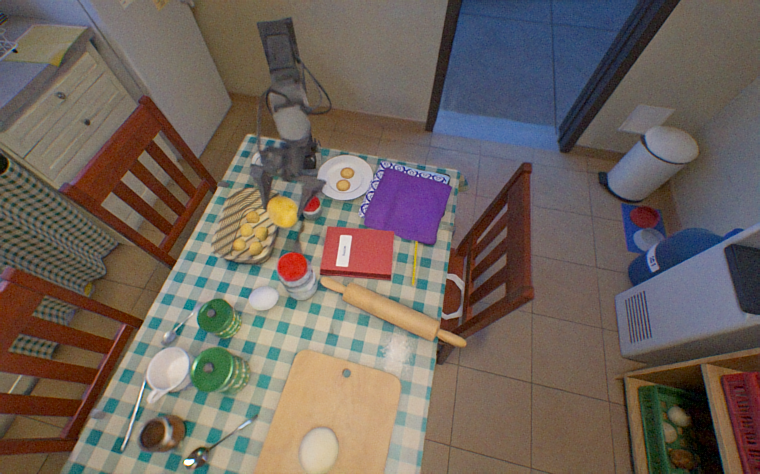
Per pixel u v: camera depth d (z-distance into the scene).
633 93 1.744
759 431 0.940
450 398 1.501
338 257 0.994
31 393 1.541
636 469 1.299
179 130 1.928
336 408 0.799
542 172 2.095
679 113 1.777
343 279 0.974
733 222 1.522
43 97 1.304
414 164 1.173
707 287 1.185
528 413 1.468
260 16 1.858
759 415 0.948
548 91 2.446
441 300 0.939
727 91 1.631
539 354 1.583
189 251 1.026
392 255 0.995
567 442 1.414
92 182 0.920
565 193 2.017
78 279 1.661
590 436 1.422
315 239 1.038
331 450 0.721
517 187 0.887
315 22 1.815
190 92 1.954
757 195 1.439
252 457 0.771
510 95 2.433
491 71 2.564
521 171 0.874
